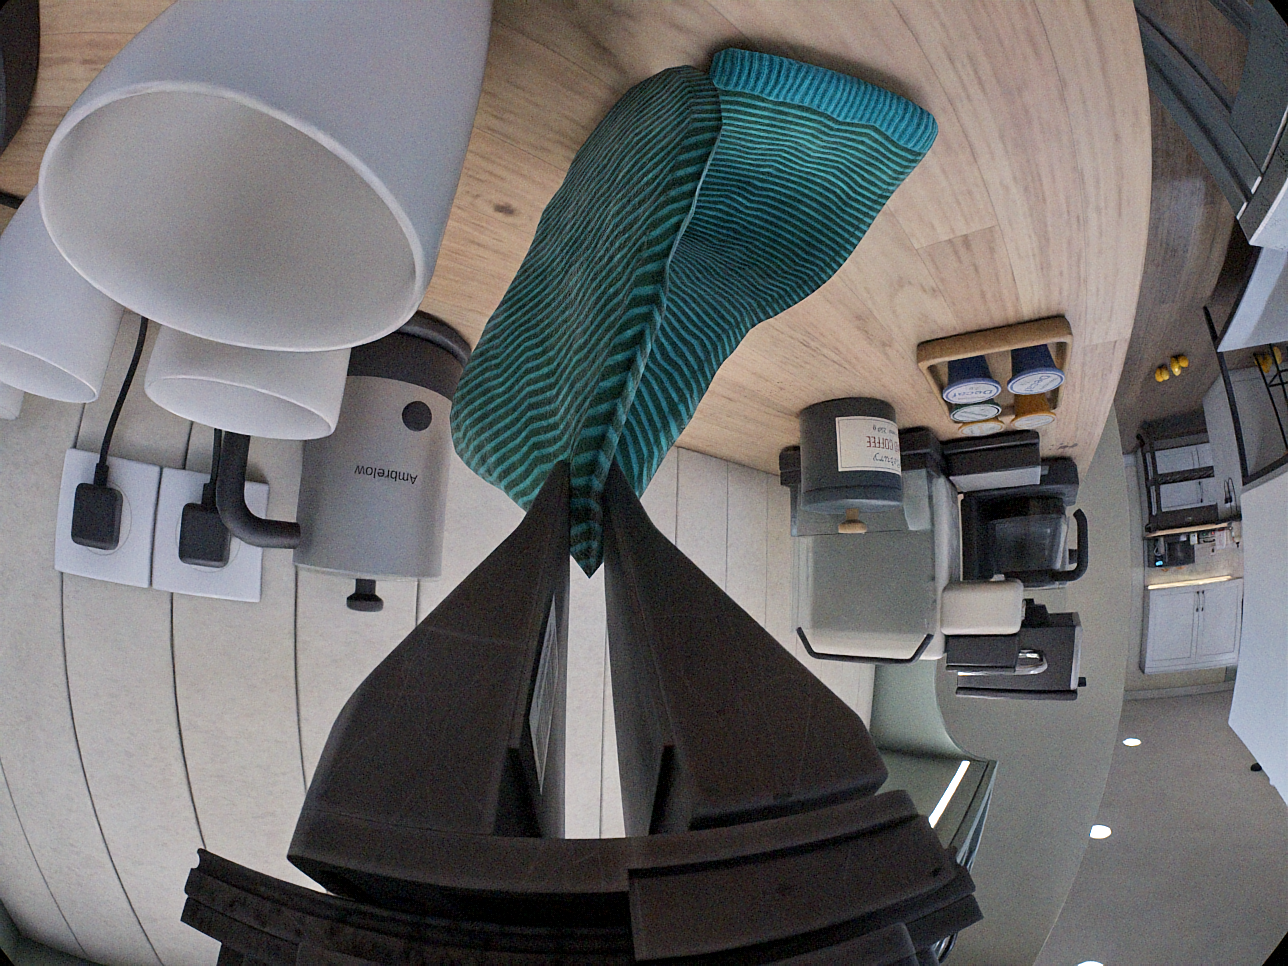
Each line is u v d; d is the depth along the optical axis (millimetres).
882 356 296
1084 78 66
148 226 57
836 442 375
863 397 374
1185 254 800
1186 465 2404
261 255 86
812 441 395
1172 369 1449
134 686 180
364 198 96
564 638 88
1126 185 97
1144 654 2661
